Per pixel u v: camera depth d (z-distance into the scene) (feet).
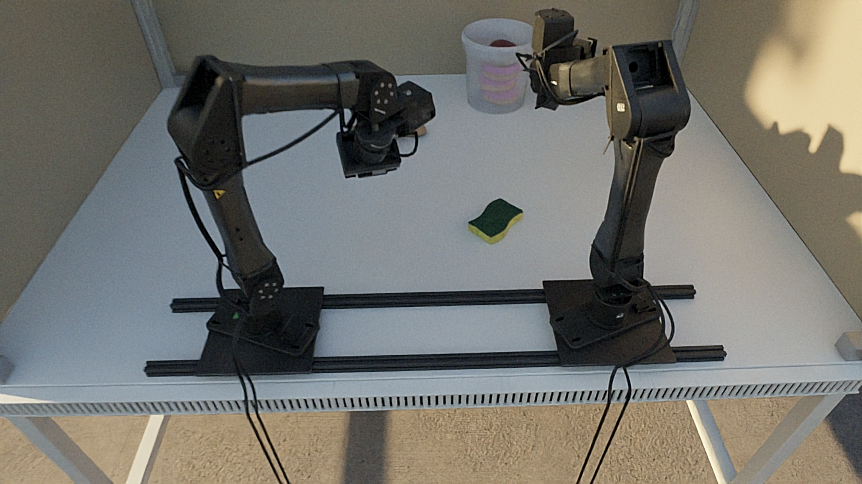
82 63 4.133
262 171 4.360
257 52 5.338
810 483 5.119
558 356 2.959
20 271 3.443
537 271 3.515
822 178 3.476
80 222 3.939
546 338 3.130
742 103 4.351
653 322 3.091
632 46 2.348
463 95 5.209
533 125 4.800
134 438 5.569
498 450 5.433
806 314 3.222
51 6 3.780
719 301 3.308
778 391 2.965
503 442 5.493
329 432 5.598
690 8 5.032
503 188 4.151
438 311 3.287
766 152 4.059
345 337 3.157
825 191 3.453
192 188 4.213
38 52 3.645
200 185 2.300
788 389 2.954
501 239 3.739
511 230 3.804
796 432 3.570
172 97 5.284
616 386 2.905
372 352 3.078
